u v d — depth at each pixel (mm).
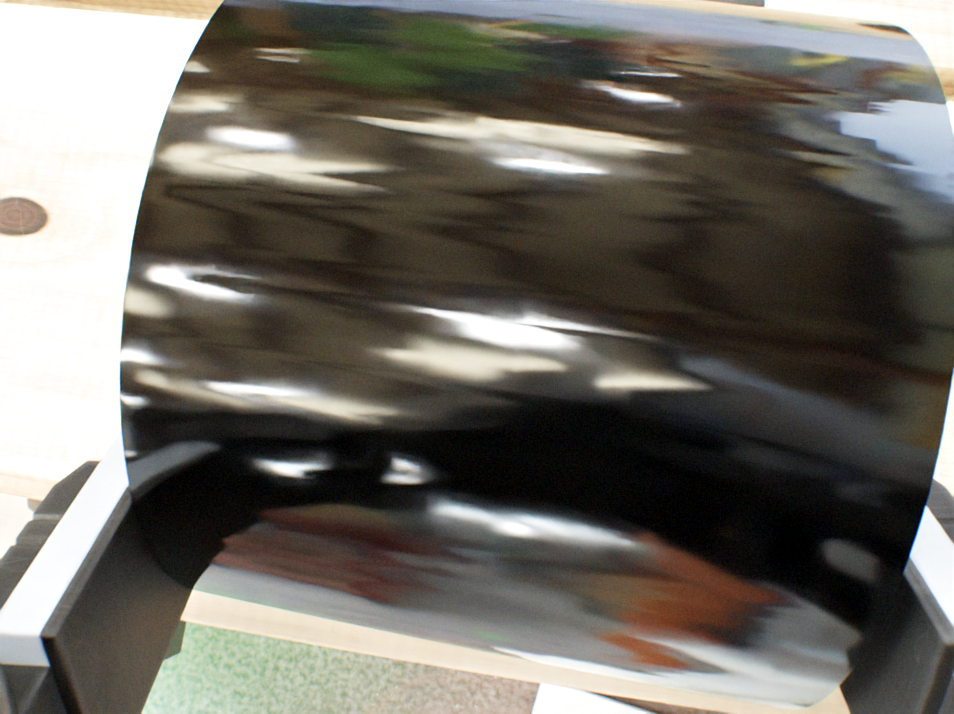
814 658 79
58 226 369
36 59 390
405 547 81
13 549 88
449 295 74
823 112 77
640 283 72
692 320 72
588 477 74
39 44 392
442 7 89
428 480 77
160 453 82
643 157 75
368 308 75
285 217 77
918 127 76
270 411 78
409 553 82
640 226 73
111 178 373
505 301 74
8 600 76
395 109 79
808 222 72
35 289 362
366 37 85
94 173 374
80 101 383
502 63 82
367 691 960
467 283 74
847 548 72
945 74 370
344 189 77
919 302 70
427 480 77
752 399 71
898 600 77
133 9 427
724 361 71
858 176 73
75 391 350
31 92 386
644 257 73
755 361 71
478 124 78
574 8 89
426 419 76
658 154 75
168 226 78
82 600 77
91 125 380
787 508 72
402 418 76
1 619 74
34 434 346
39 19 396
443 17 87
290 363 77
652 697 637
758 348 71
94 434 345
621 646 85
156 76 384
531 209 75
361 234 76
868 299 70
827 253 71
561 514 76
